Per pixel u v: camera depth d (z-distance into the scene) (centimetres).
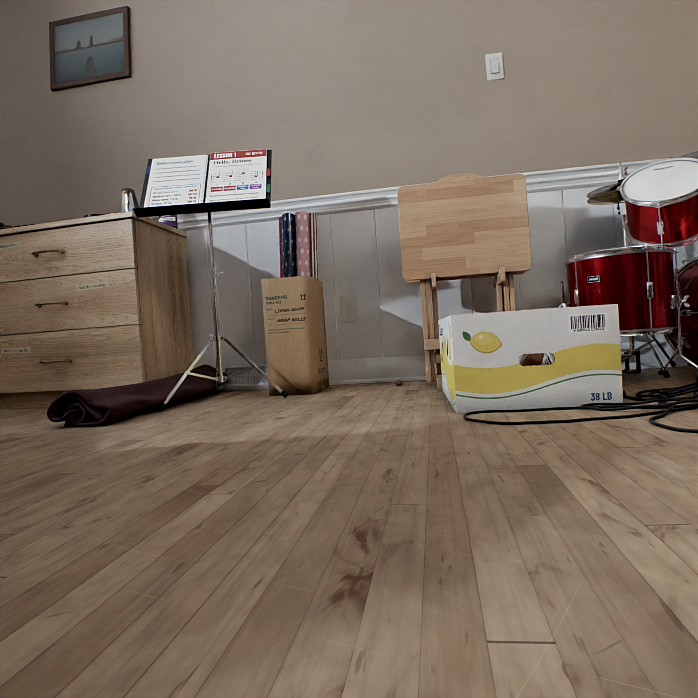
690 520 48.9
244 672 30.9
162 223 210.7
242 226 231.1
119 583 43.9
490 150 212.1
